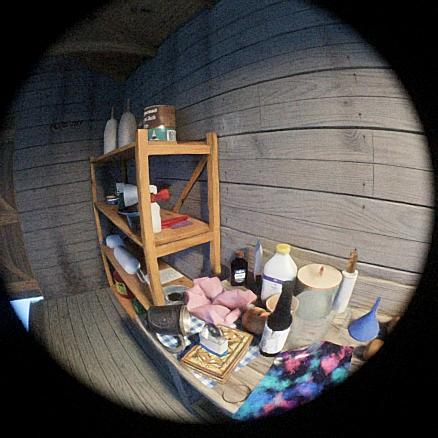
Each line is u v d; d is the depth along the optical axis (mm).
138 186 730
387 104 363
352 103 460
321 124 565
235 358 353
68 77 1455
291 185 695
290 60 582
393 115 357
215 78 887
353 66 411
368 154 459
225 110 876
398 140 365
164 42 1253
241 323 527
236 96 814
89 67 1566
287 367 329
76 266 1809
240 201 892
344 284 472
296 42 535
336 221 575
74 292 1777
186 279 1293
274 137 716
